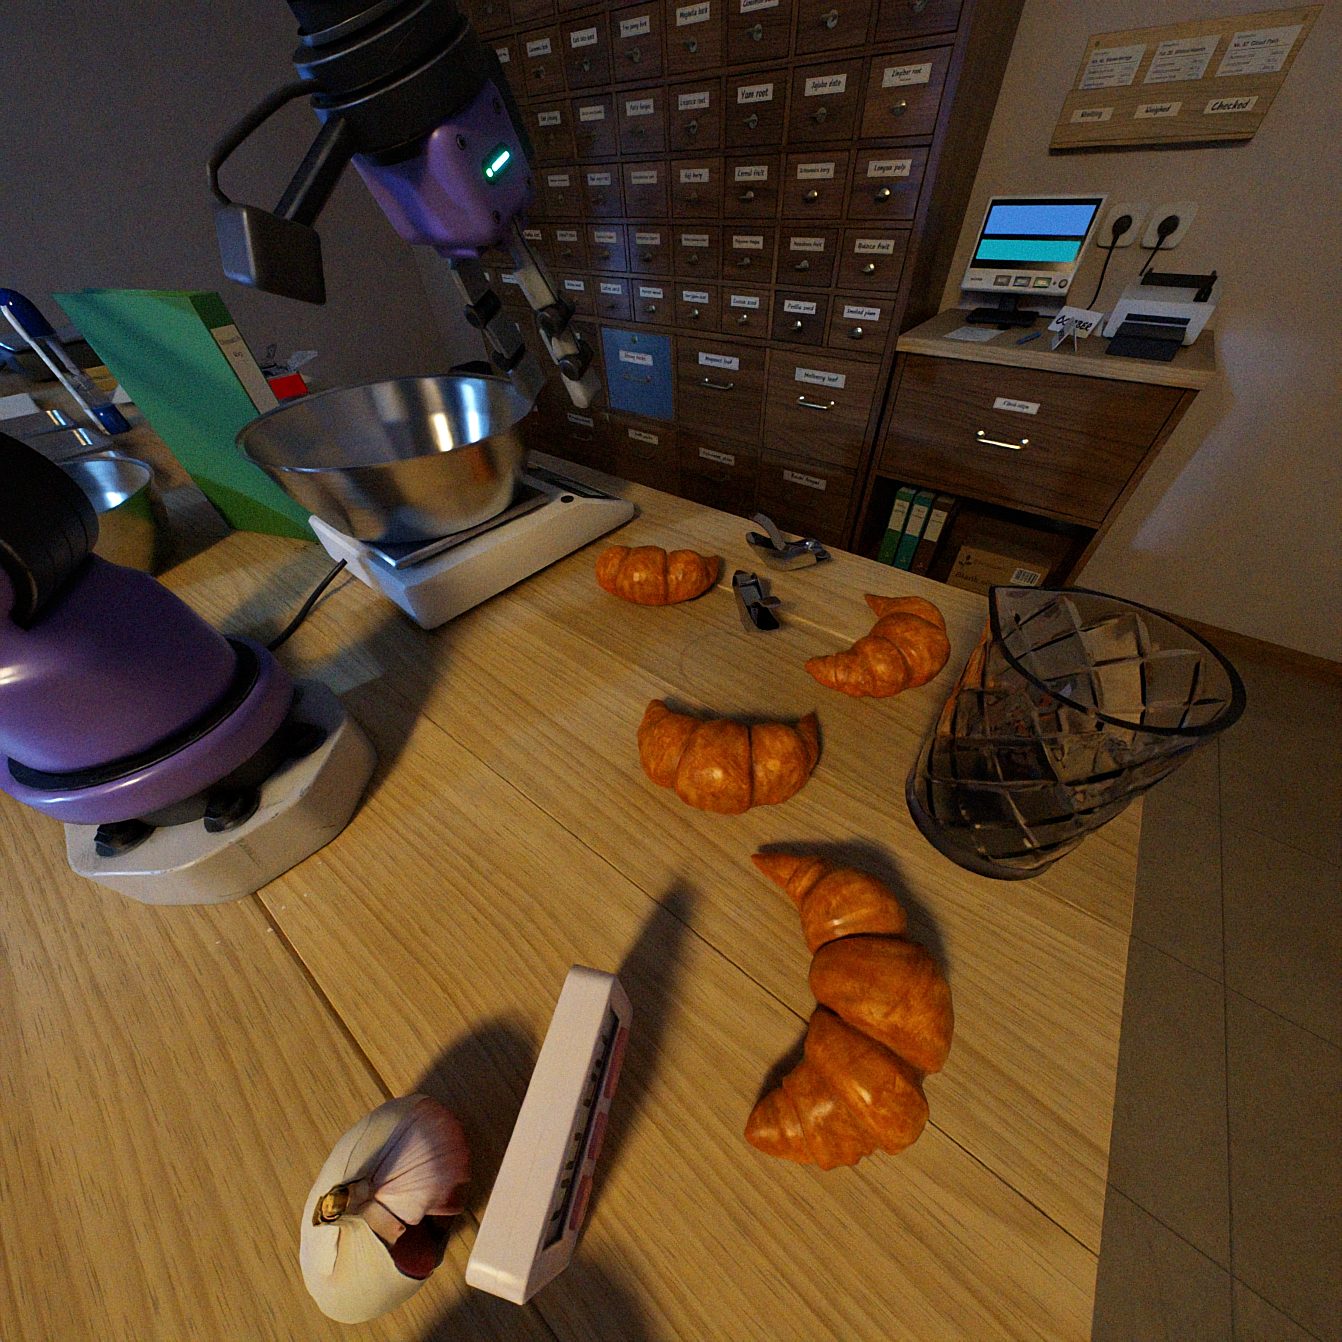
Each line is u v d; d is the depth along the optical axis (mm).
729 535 577
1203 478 1420
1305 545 1375
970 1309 180
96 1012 252
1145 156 1163
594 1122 196
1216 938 1025
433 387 534
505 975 260
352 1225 161
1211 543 1491
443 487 397
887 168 1183
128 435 866
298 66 173
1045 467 1276
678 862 301
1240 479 1377
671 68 1323
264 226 166
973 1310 180
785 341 1558
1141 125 1112
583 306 1929
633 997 251
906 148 1144
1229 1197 768
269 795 287
